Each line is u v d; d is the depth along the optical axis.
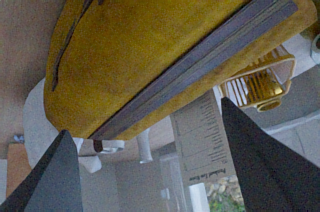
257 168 0.063
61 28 0.221
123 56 0.150
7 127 0.559
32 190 0.065
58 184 0.079
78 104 0.205
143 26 0.129
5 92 0.408
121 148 0.753
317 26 0.287
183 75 0.175
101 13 0.136
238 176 0.087
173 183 1.120
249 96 0.541
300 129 1.001
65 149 0.090
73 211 0.084
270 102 0.511
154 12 0.120
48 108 0.239
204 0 0.111
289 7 0.121
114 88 0.179
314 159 0.930
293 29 0.143
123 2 0.124
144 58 0.149
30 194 0.064
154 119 0.255
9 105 0.456
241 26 0.131
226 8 0.118
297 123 0.970
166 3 0.115
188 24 0.125
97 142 0.293
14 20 0.262
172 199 1.096
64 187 0.082
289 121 0.982
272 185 0.053
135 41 0.138
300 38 0.413
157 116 0.248
